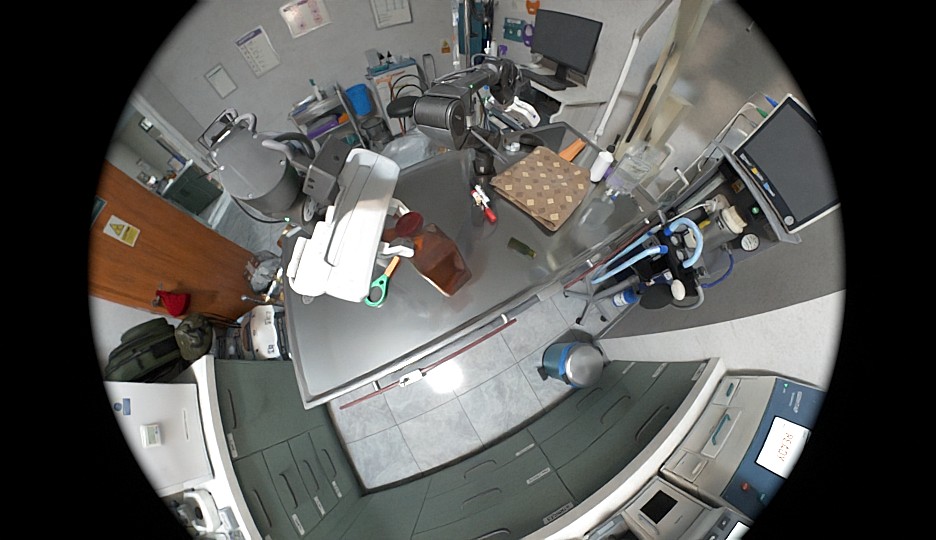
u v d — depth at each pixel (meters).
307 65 1.227
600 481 0.382
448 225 0.553
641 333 0.829
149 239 0.435
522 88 0.446
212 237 0.990
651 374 0.693
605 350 1.163
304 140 0.128
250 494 0.321
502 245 0.521
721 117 0.418
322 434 0.908
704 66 0.350
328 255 0.172
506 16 1.047
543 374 1.183
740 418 0.216
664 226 0.586
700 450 0.251
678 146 0.701
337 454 0.906
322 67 1.333
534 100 1.017
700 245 0.384
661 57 0.303
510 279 0.483
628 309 1.290
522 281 0.480
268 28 0.708
